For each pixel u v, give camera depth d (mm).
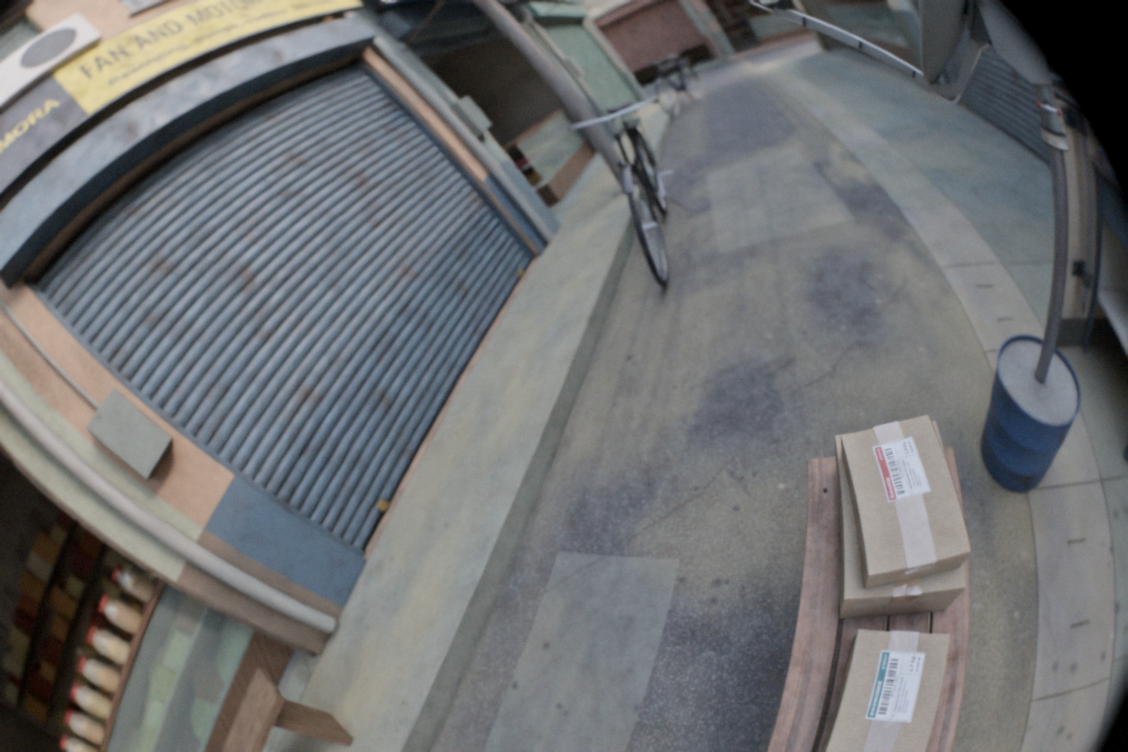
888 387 1004
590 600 1352
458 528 1825
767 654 873
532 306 2816
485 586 1579
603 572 1391
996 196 727
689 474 1403
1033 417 366
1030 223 529
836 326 1279
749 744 746
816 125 2234
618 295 2465
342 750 1367
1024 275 586
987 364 707
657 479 1485
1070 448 345
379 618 1777
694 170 3038
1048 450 349
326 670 1775
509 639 1453
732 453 1330
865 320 1187
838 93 2347
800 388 1269
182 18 868
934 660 288
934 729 263
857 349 1162
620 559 1380
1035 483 434
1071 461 334
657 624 1145
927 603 361
